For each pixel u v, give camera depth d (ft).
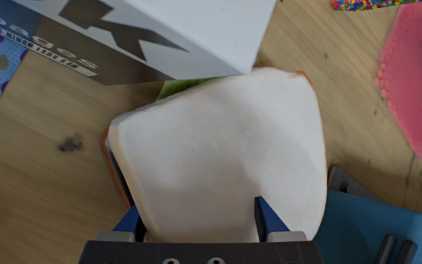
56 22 0.328
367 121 1.096
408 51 1.145
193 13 0.248
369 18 1.065
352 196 0.834
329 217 0.850
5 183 0.545
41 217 0.582
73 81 0.596
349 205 0.822
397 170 1.248
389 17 1.137
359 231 0.767
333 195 0.872
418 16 1.252
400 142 1.241
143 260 0.367
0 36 0.519
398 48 1.173
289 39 0.870
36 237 0.579
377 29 1.095
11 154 0.548
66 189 0.604
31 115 0.562
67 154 0.601
